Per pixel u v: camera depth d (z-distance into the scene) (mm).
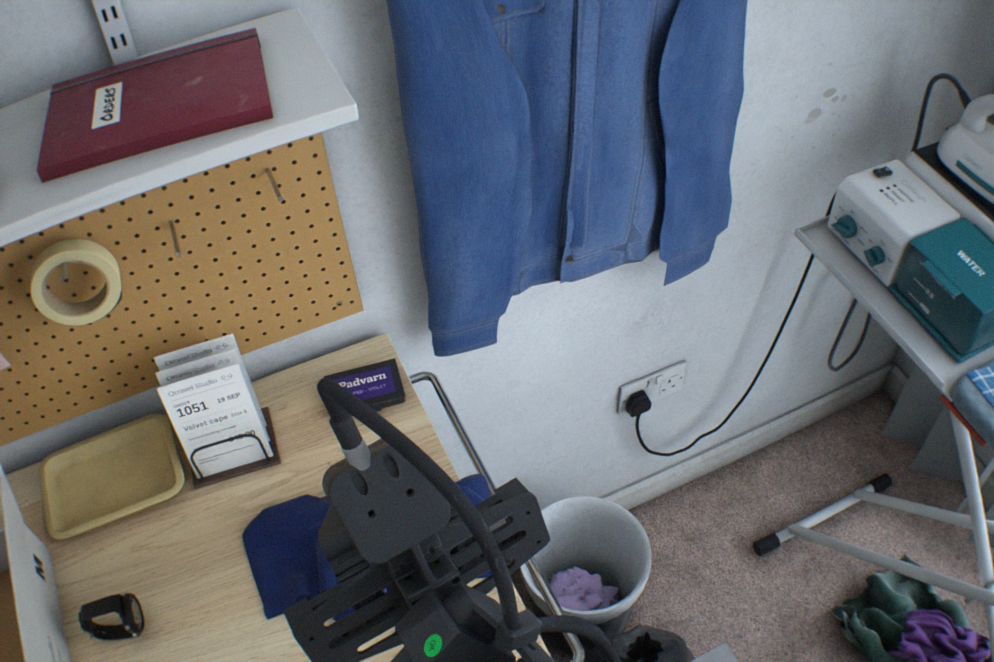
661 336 1590
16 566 823
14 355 973
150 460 1107
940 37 1331
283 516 1021
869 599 1814
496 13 885
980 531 1371
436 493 394
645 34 999
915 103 1430
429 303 1194
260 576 994
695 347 1670
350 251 1130
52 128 705
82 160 675
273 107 721
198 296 1045
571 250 1221
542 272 1258
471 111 961
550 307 1392
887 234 1245
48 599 941
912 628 1645
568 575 1760
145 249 962
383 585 445
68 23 756
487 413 1523
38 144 715
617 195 1178
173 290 1021
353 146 1017
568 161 1082
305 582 981
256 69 739
